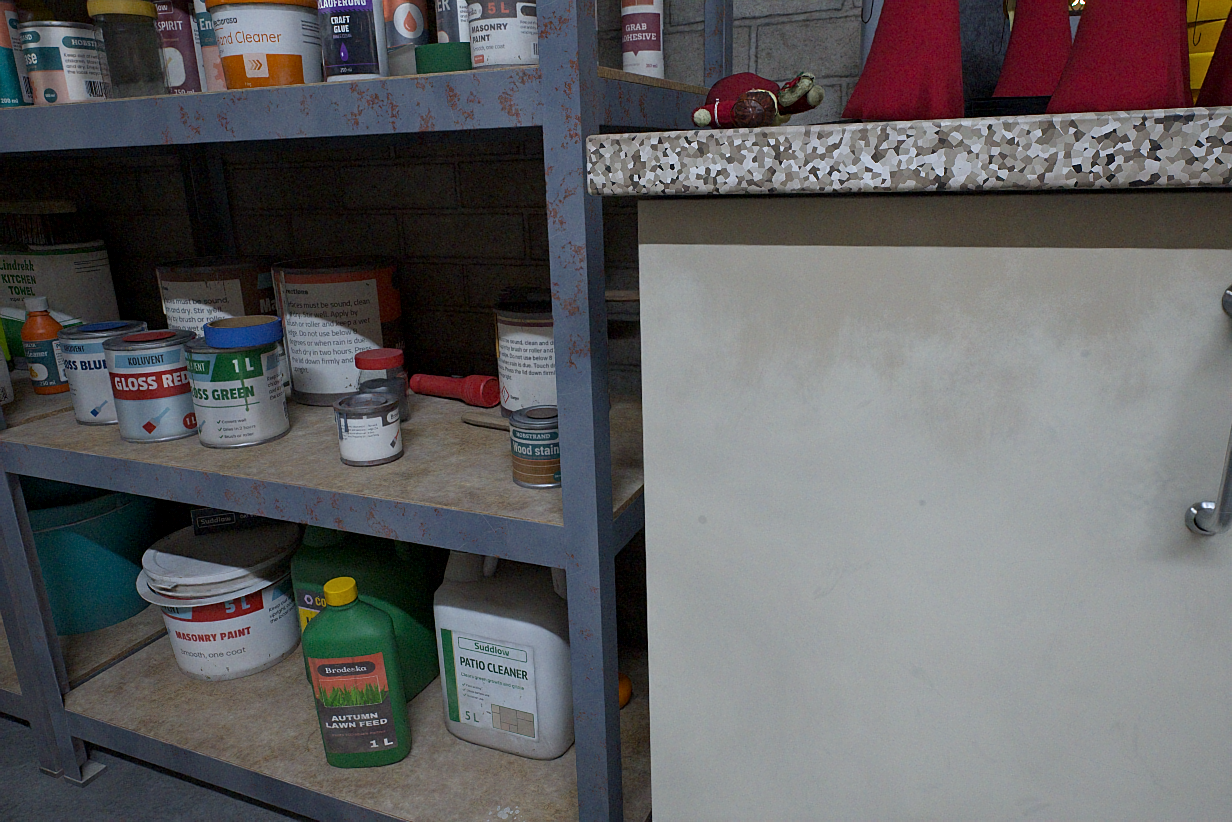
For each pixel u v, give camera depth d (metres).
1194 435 0.487
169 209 1.522
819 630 0.614
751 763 0.669
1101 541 0.522
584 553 0.811
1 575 1.226
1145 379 0.489
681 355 0.599
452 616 1.096
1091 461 0.512
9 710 1.325
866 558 0.585
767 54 1.054
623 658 1.338
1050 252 0.491
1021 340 0.509
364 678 1.066
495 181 1.250
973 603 0.564
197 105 0.852
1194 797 0.542
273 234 1.443
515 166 1.230
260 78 0.874
